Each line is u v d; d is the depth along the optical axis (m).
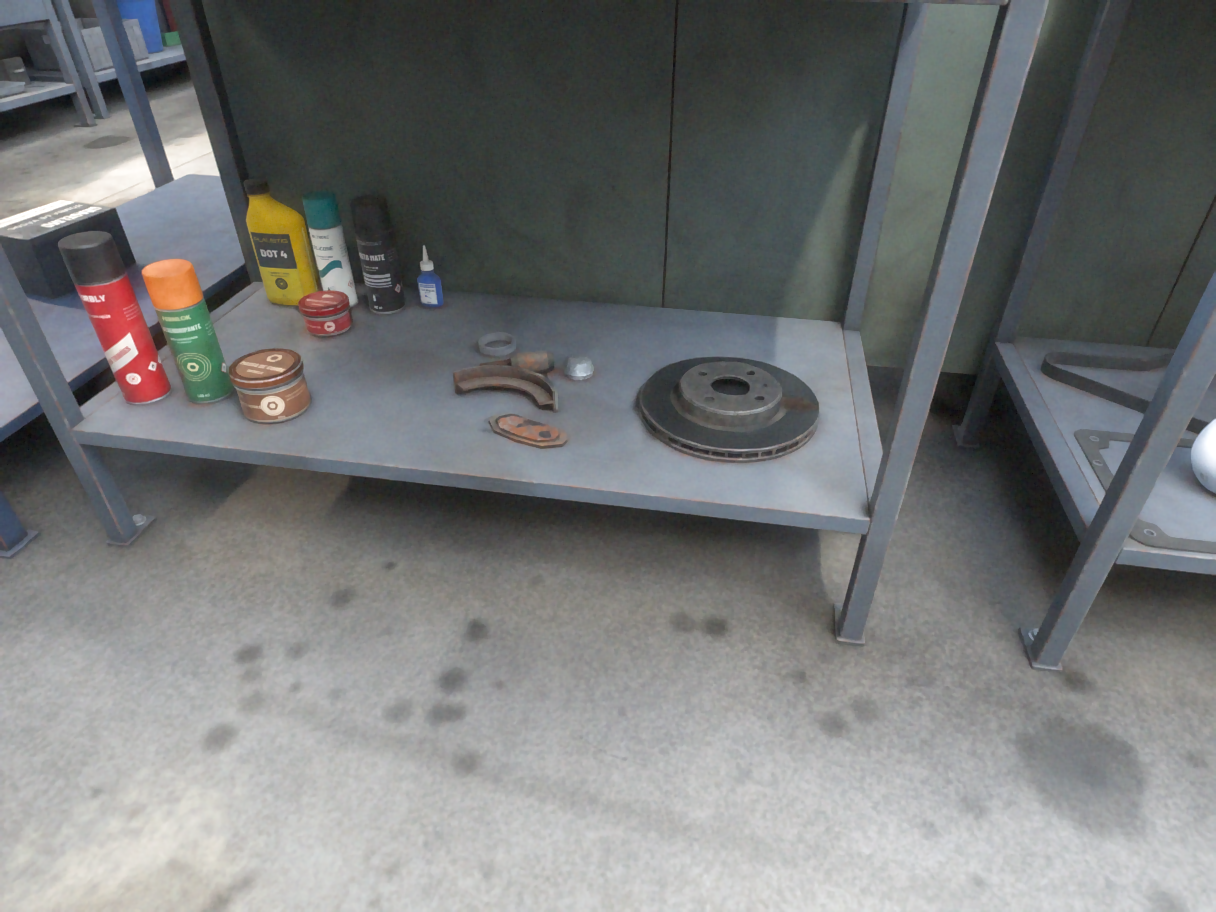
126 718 0.945
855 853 0.818
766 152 1.251
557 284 1.450
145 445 1.060
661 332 1.324
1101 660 1.031
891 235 1.294
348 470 1.023
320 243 1.312
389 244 1.313
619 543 1.211
